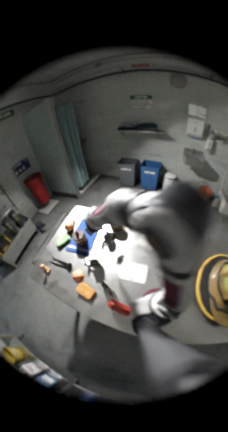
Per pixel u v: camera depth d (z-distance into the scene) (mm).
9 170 1409
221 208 1893
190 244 78
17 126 1115
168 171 2305
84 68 802
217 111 922
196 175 2086
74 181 2173
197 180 2159
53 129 1286
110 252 722
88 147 2455
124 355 816
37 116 1083
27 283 1369
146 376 584
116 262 680
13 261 1434
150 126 1508
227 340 275
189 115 1243
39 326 979
